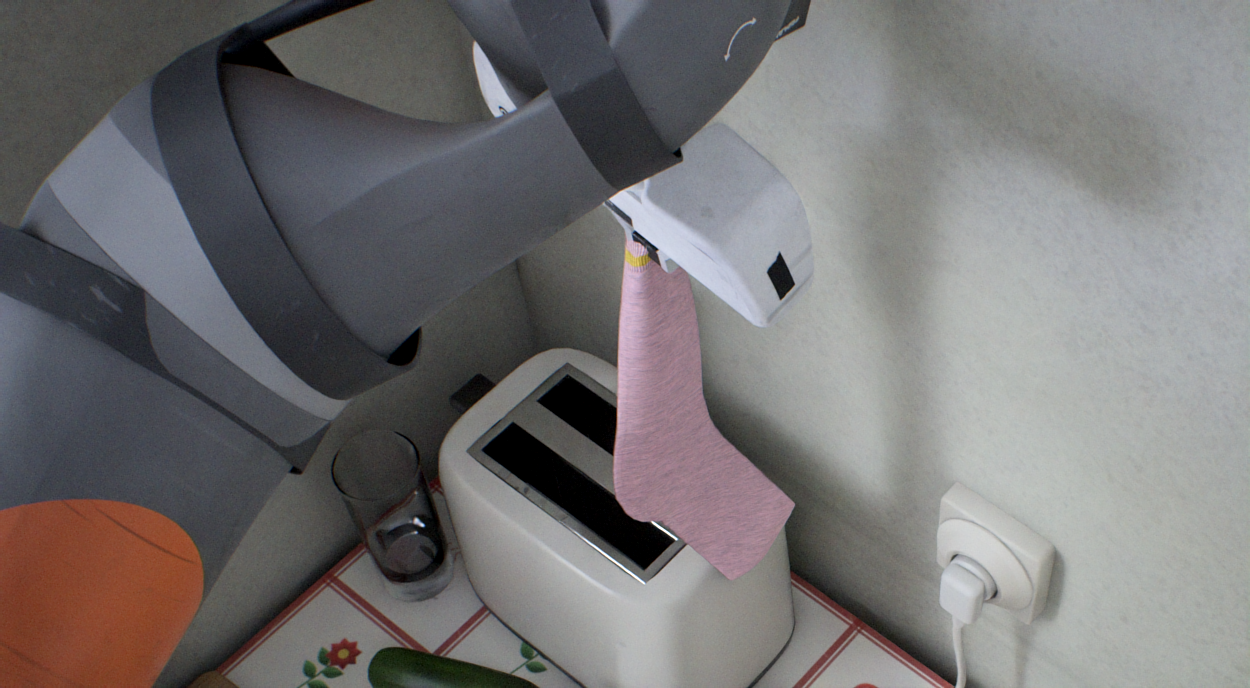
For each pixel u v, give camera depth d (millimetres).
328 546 1389
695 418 1046
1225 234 825
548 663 1337
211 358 616
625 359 965
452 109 1221
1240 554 998
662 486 1060
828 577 1400
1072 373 985
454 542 1395
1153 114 802
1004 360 1021
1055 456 1056
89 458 601
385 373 660
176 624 645
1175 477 988
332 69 1107
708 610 1182
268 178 605
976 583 1142
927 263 1005
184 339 610
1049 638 1222
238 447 636
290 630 1350
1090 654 1198
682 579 1163
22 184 966
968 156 913
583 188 646
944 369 1071
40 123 953
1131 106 808
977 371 1048
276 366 630
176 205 603
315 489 1334
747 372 1248
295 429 656
